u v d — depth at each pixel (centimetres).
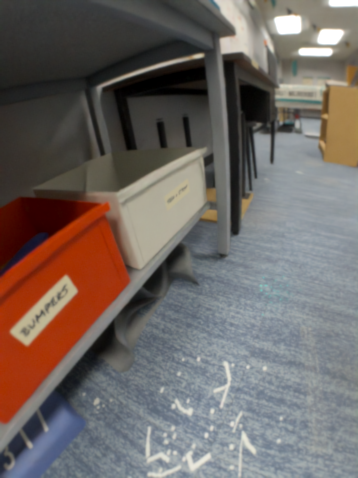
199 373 48.9
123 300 40.9
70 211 39.5
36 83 46.8
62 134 68.2
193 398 43.7
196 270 80.5
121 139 95.9
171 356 53.9
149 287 73.0
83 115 73.3
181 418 40.0
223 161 59.9
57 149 68.5
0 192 53.7
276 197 122.6
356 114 137.4
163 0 21.3
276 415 36.8
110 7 15.8
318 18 268.4
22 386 23.0
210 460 31.3
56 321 28.4
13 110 48.7
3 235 49.1
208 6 25.2
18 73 34.1
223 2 142.0
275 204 115.4
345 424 30.2
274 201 118.5
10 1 12.0
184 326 61.4
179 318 64.0
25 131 55.1
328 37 358.8
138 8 18.8
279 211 108.4
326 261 73.3
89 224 30.5
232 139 69.4
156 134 118.2
